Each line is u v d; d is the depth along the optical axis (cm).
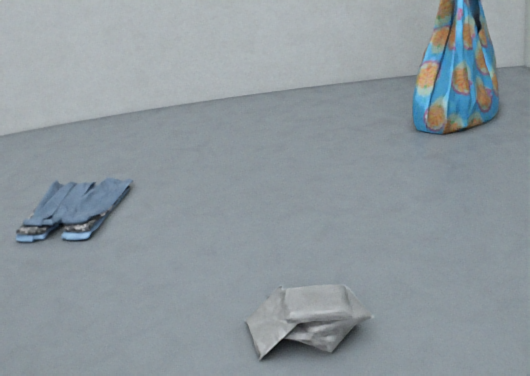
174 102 236.3
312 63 243.6
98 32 217.1
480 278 119.2
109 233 143.3
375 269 124.5
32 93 219.3
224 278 123.9
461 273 121.2
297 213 148.3
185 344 104.7
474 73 192.0
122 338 106.3
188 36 227.0
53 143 207.2
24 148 205.1
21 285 122.6
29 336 106.1
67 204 154.4
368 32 243.7
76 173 179.5
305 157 179.9
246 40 233.3
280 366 99.0
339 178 165.4
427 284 118.6
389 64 251.5
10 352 101.4
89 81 223.9
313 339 101.1
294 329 102.5
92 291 120.5
